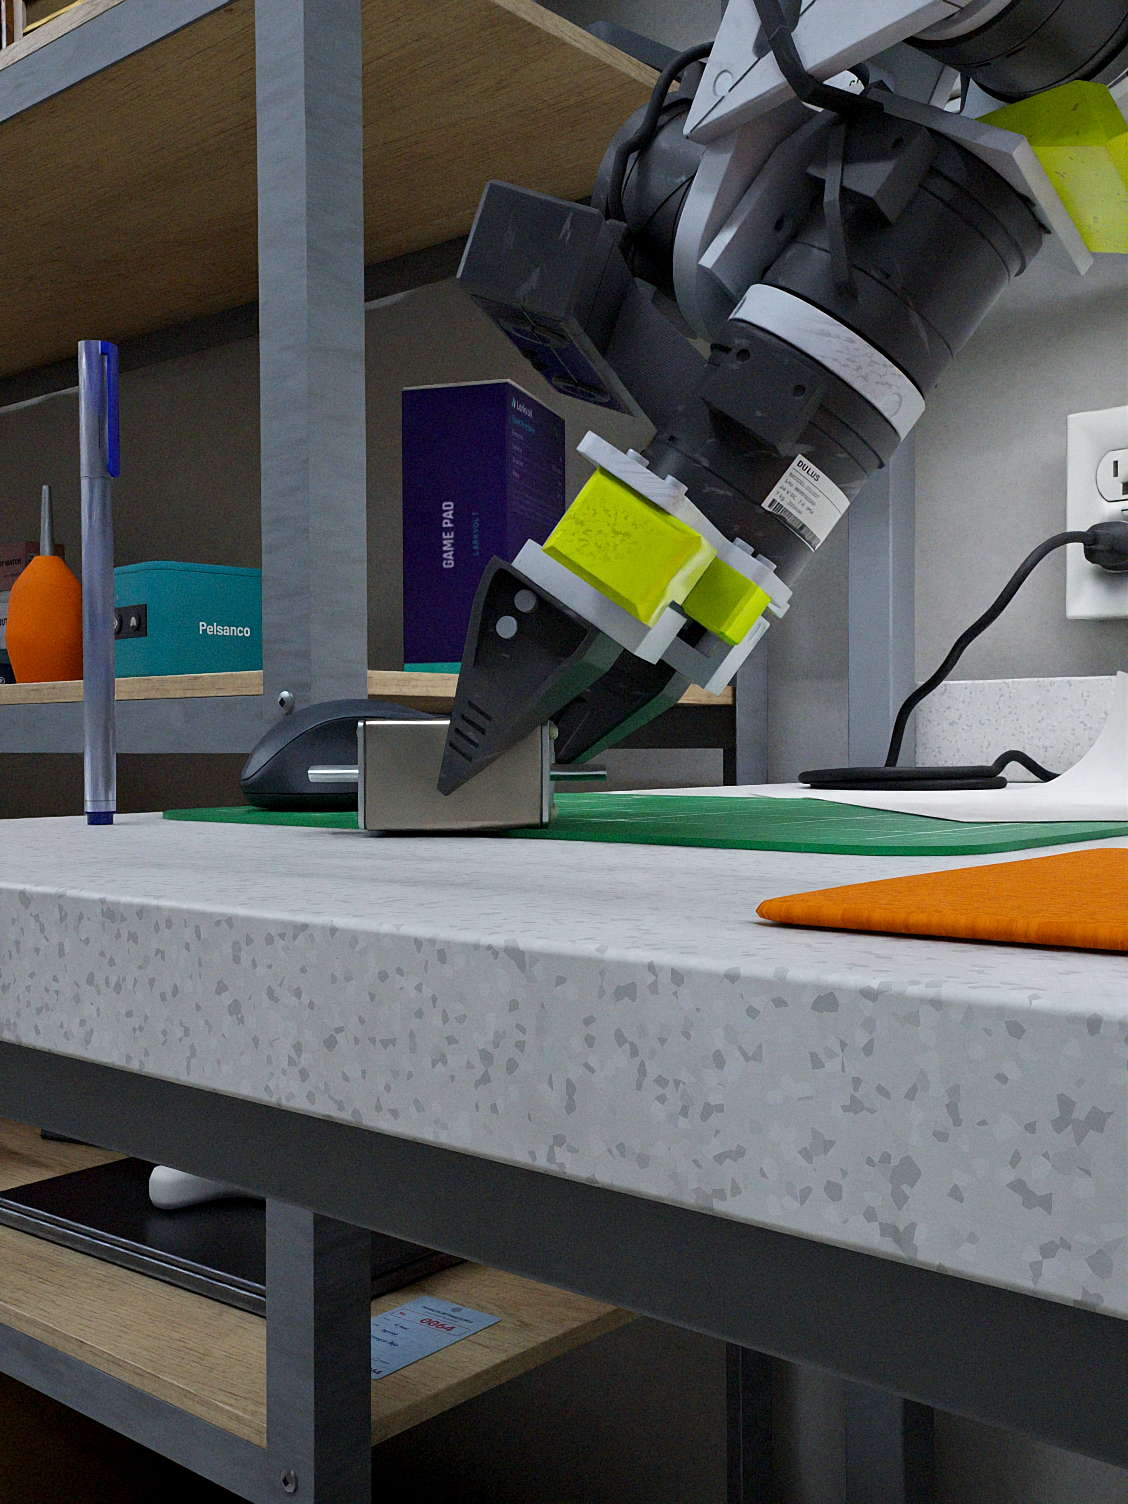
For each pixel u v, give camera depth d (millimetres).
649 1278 246
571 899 239
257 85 702
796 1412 1011
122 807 1529
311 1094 219
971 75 376
